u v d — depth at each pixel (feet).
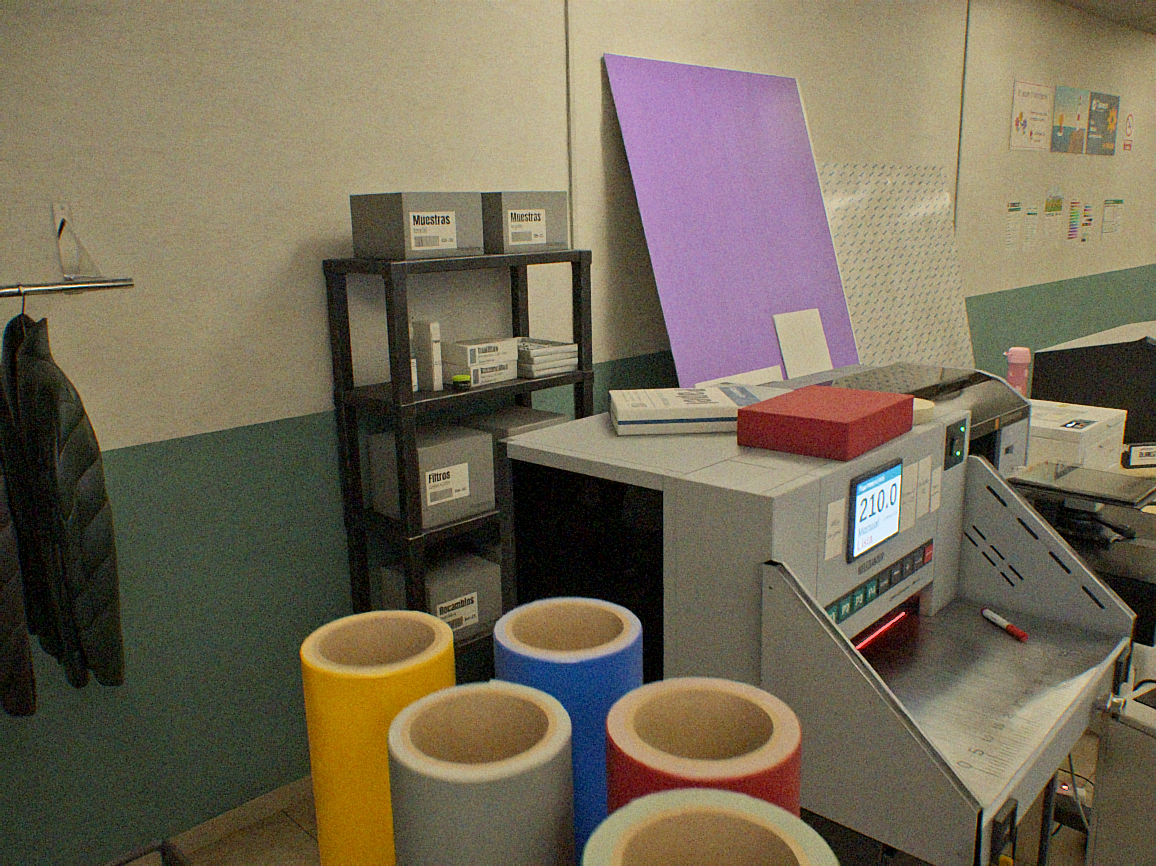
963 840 4.409
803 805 4.984
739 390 6.761
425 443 9.224
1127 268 25.746
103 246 7.870
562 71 11.001
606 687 2.003
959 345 17.610
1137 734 6.260
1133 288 26.344
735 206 12.623
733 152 12.762
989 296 19.935
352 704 1.940
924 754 4.461
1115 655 6.081
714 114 12.602
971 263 19.116
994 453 9.511
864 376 10.279
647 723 1.809
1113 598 6.360
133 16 7.770
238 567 9.123
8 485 7.125
